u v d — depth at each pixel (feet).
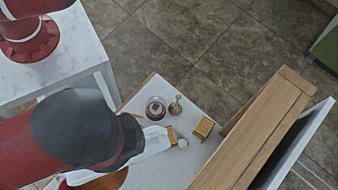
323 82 6.691
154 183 3.002
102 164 1.275
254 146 1.558
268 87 1.684
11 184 1.076
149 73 6.528
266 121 1.611
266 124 1.604
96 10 7.027
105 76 3.652
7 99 3.095
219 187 1.474
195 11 7.182
